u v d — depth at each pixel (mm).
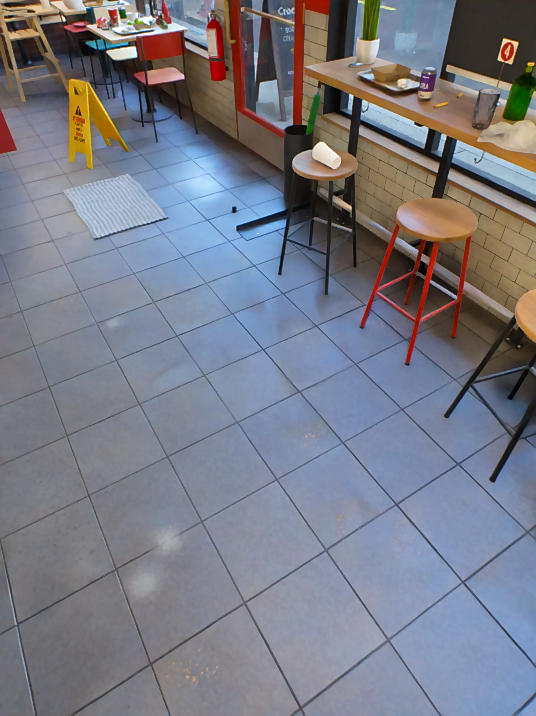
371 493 1806
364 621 1497
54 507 1791
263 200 3454
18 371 2294
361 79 2327
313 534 1699
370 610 1519
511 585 1564
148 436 2011
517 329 2323
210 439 1994
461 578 1583
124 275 2833
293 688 1378
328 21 2695
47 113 4844
